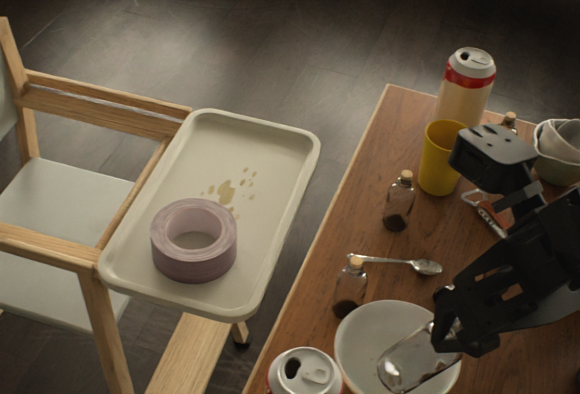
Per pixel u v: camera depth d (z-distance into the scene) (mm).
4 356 1736
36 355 1745
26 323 1806
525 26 2950
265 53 2686
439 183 1124
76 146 2271
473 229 1102
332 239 1070
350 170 1176
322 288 1006
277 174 1173
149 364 1750
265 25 2819
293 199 1119
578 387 918
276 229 1090
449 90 1184
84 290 1065
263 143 1223
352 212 1111
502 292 579
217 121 1255
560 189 1177
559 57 2807
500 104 2565
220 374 1744
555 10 3063
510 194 491
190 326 1456
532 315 484
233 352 1789
